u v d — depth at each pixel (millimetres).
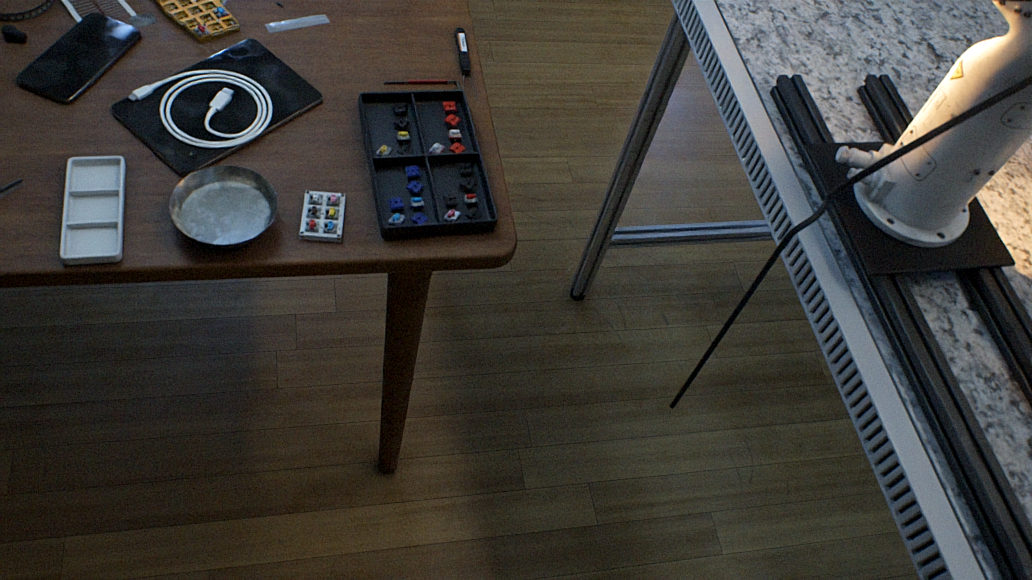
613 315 1894
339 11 1163
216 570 1461
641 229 1756
